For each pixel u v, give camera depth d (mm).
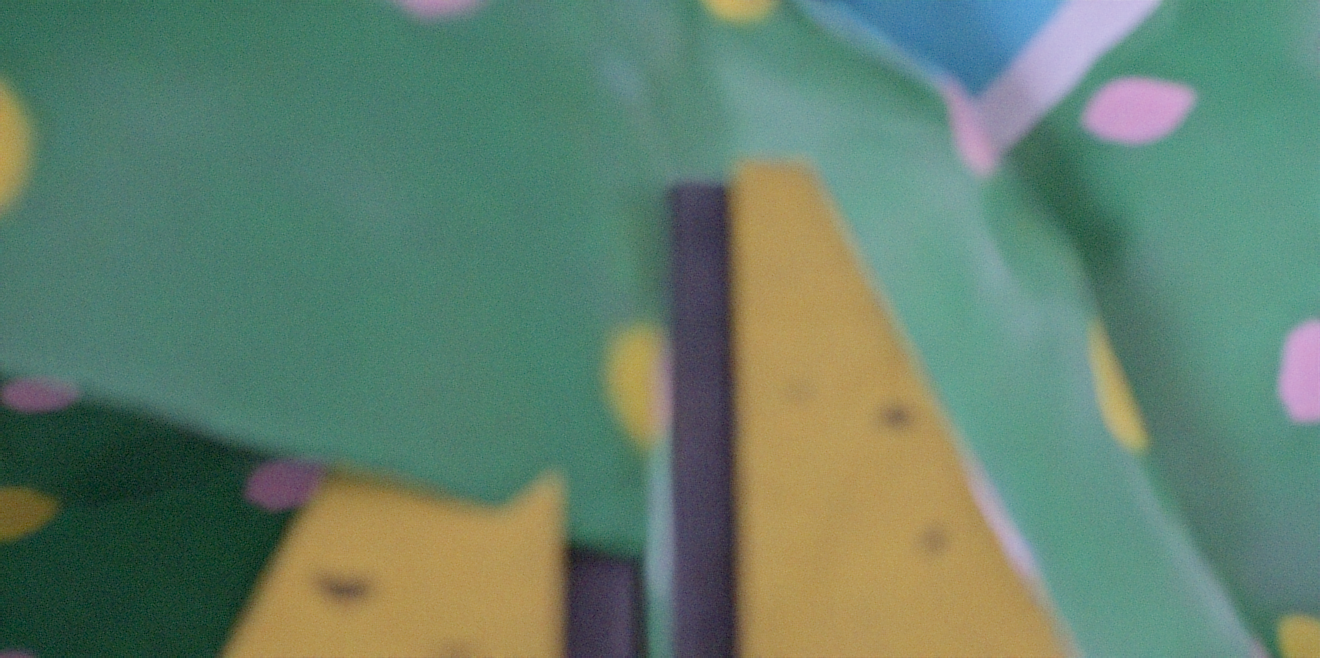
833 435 105
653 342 108
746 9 123
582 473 104
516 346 106
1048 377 142
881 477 104
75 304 102
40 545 213
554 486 104
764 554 101
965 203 136
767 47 124
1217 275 179
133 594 218
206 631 221
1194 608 149
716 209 114
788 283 111
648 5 117
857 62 128
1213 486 183
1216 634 150
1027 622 99
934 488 104
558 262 108
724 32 122
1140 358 180
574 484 104
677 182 115
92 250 103
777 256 112
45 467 207
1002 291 140
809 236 112
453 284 106
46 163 104
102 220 103
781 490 104
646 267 110
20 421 200
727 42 122
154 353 102
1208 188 175
